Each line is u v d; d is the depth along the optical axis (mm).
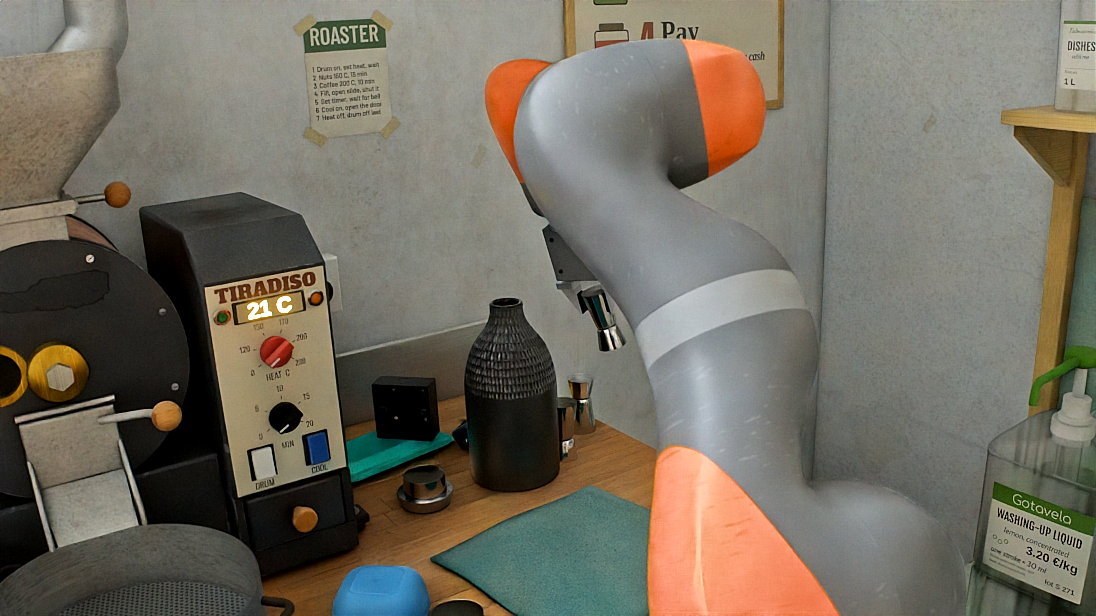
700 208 727
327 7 1335
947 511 1922
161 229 1051
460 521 1190
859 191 1960
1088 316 1563
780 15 1830
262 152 1331
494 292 1609
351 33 1363
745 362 664
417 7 1414
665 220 712
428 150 1480
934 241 1829
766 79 1849
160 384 969
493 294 1609
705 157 772
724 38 1763
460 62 1476
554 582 1040
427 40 1436
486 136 1533
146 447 974
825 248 2069
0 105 774
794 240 2013
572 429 1336
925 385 1914
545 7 1540
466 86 1492
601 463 1332
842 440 2136
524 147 770
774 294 690
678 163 767
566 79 761
